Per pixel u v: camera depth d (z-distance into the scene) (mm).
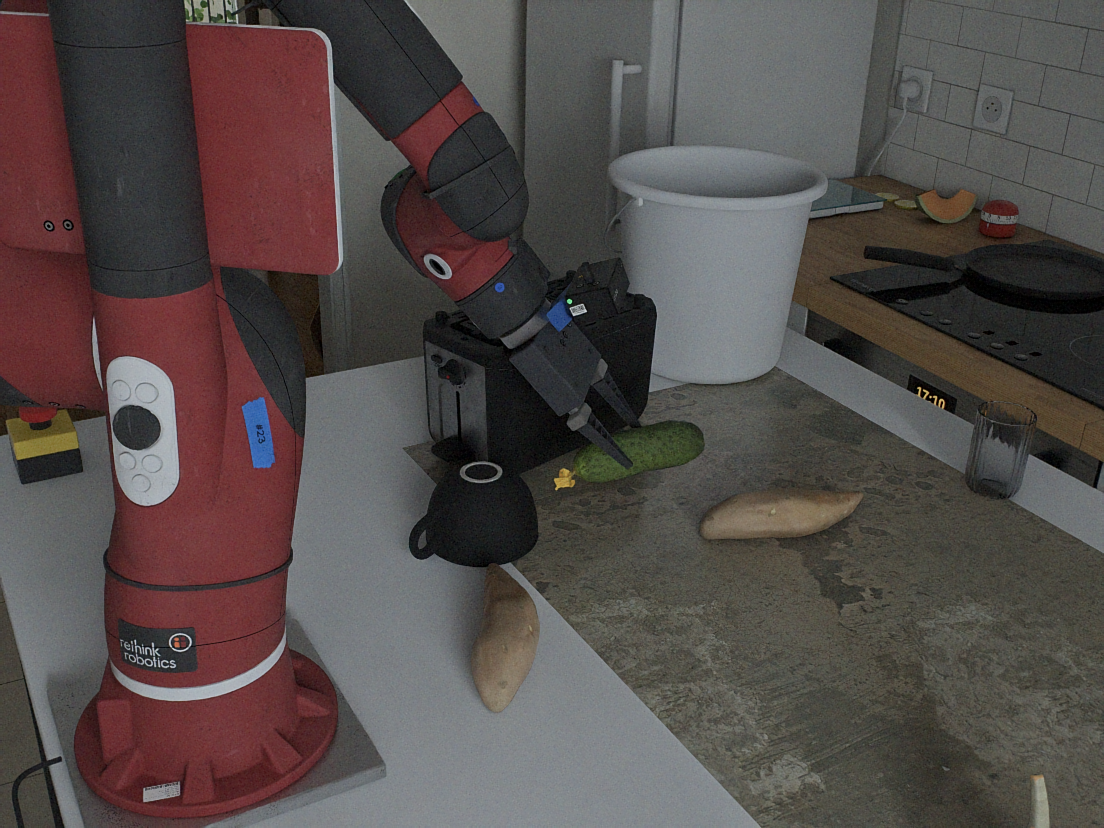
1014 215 2223
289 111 769
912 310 1871
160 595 864
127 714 916
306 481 1396
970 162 2410
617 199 2510
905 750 1009
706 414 1584
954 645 1143
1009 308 1891
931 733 1029
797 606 1194
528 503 1259
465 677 1082
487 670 1036
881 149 2582
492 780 966
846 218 2333
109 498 1350
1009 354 1721
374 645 1121
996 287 1966
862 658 1121
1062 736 1030
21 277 886
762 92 2447
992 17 2295
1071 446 1585
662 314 1627
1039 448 1634
